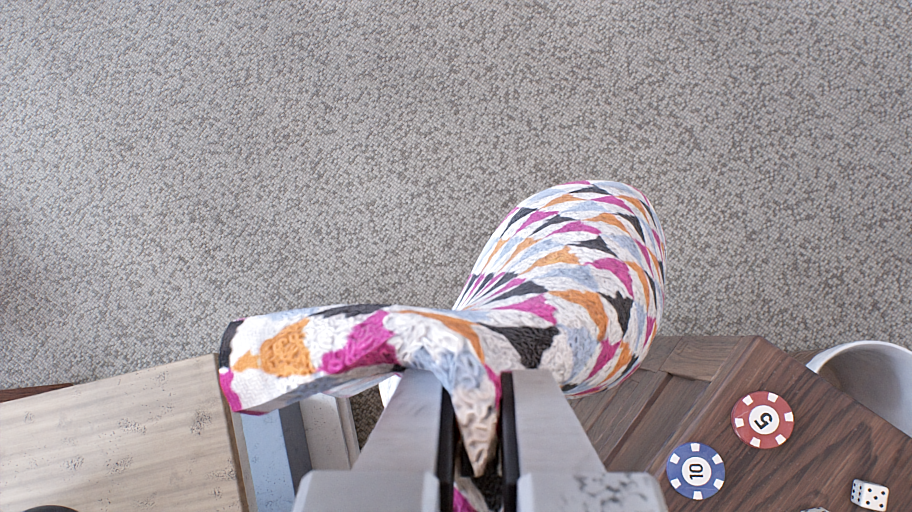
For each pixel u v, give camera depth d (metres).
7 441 0.755
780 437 0.473
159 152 1.413
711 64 1.302
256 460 1.079
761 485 0.478
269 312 1.357
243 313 1.363
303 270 1.357
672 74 1.309
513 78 1.343
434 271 1.328
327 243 1.356
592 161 1.312
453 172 1.340
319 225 1.361
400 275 1.334
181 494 0.728
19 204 1.437
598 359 0.165
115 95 1.435
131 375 0.746
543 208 0.262
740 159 1.281
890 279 1.234
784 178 1.270
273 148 1.386
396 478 0.088
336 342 0.125
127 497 0.734
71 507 0.740
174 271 1.387
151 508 0.730
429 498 0.086
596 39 1.331
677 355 0.676
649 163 1.299
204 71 1.417
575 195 0.271
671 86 1.307
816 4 1.290
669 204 1.289
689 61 1.308
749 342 0.490
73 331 1.400
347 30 1.390
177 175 1.404
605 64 1.325
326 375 0.124
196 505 0.725
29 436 0.752
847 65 1.275
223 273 1.375
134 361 1.380
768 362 0.484
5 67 1.468
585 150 1.315
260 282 1.365
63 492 0.743
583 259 0.193
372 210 1.352
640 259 0.225
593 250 0.203
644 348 0.222
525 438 0.102
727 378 0.488
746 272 1.263
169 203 1.401
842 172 1.259
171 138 1.413
